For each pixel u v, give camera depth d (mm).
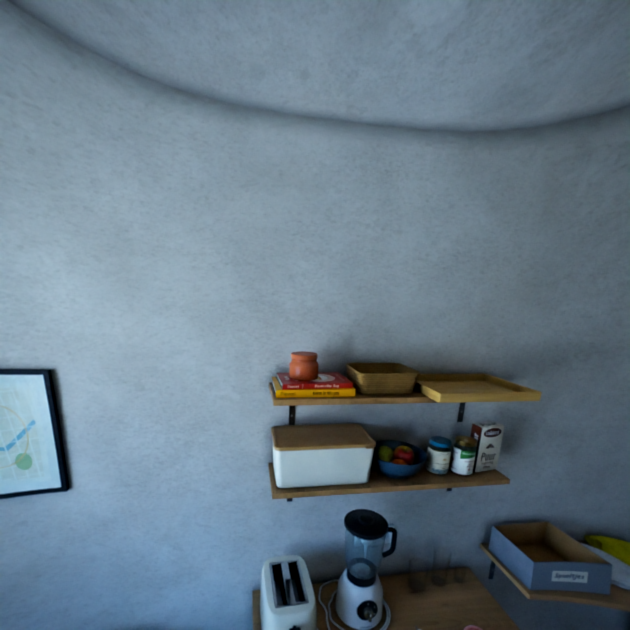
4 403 1013
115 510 1163
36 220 926
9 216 919
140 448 1123
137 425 1102
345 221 1050
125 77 891
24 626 1211
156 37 790
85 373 1036
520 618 1617
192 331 1057
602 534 1559
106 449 1105
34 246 938
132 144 915
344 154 1002
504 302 1208
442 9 709
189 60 817
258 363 1116
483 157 1071
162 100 906
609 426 1422
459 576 1427
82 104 891
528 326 1248
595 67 931
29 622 1211
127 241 966
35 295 965
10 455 1052
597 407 1390
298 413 1185
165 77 878
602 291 1259
